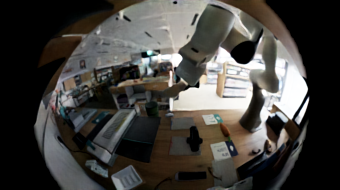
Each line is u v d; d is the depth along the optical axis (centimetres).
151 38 490.8
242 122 38.8
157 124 44.5
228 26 9.0
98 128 40.2
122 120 40.3
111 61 661.1
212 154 28.7
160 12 170.5
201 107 225.0
